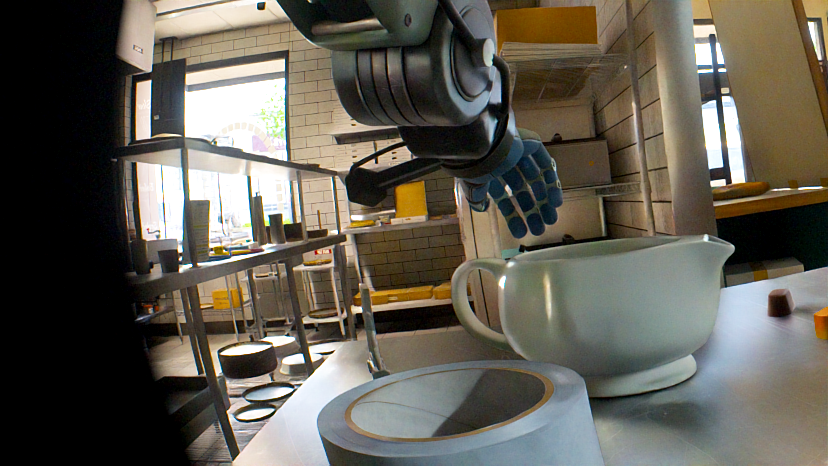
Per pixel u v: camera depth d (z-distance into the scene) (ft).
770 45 7.513
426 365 1.223
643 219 7.191
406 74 0.861
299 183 7.629
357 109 0.892
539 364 0.762
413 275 15.778
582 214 9.071
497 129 1.185
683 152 6.070
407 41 0.807
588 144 7.289
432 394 0.696
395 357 1.280
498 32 6.193
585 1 9.675
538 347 0.993
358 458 0.425
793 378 1.069
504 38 6.226
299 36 14.352
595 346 0.985
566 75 6.927
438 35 0.864
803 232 7.678
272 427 0.716
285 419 0.767
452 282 1.084
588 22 6.760
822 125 6.945
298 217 13.995
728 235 8.431
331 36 0.757
